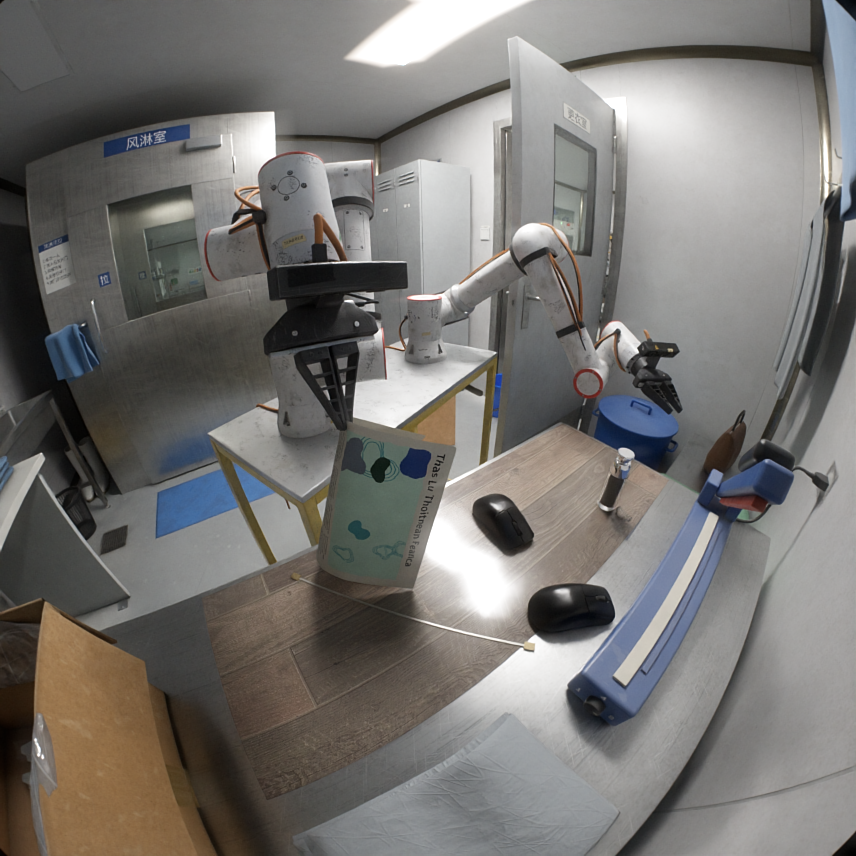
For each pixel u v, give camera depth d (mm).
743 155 691
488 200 1981
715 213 938
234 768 200
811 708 90
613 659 262
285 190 267
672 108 824
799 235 649
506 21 765
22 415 1030
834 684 82
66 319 1121
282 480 585
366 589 421
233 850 115
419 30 878
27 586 701
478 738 245
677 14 373
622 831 126
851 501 206
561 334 770
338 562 397
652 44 637
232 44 741
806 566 268
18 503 507
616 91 978
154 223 1979
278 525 1542
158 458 1731
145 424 1609
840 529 211
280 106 1573
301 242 278
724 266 1008
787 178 576
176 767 171
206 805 152
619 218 1339
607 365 807
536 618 357
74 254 997
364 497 363
